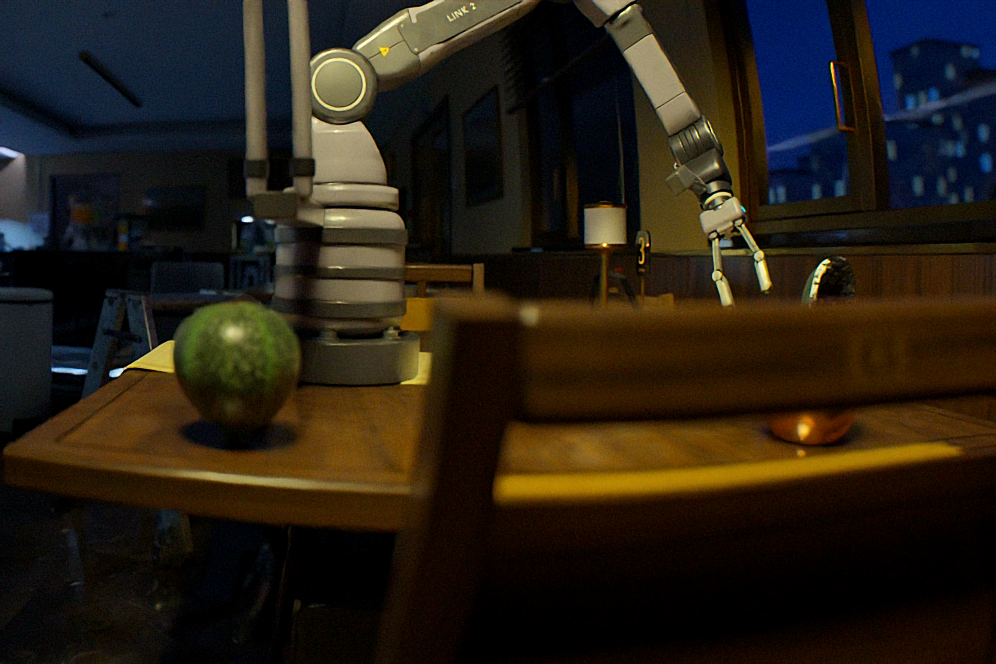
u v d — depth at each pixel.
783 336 0.144
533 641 0.197
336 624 0.600
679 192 0.513
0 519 1.965
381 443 0.433
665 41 1.375
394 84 0.717
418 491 0.206
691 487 0.188
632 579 0.187
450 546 0.188
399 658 0.197
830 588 0.141
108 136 8.717
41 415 2.986
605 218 0.878
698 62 1.212
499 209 3.182
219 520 1.968
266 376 0.410
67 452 0.430
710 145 0.526
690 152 0.549
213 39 5.044
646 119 1.541
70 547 1.774
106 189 9.793
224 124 8.283
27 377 2.941
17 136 8.525
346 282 0.663
